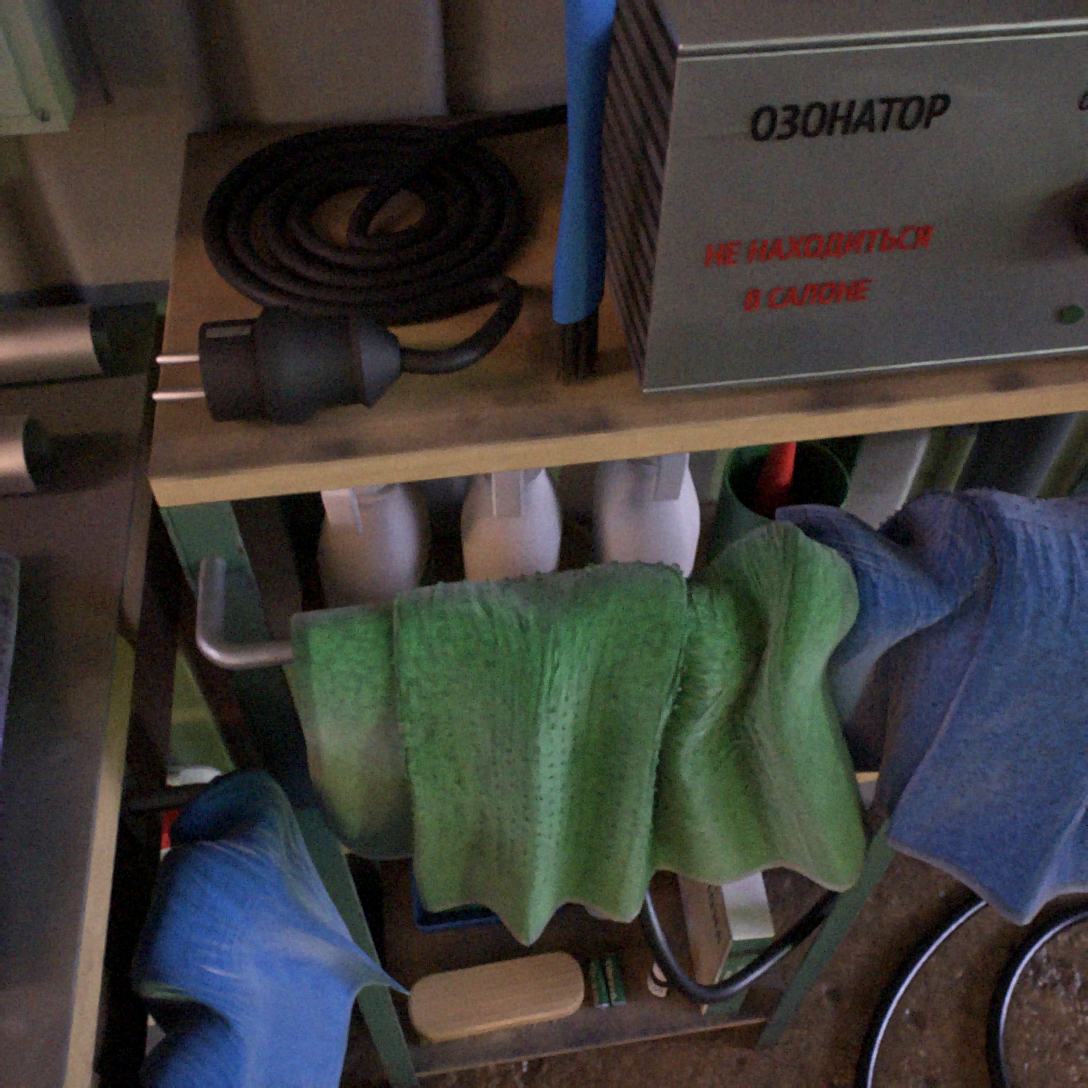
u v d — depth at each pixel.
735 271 0.361
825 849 0.471
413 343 0.431
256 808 0.501
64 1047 0.357
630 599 0.391
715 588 0.402
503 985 1.045
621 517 0.610
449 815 0.457
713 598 0.397
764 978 1.094
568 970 1.055
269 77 0.521
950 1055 1.153
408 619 0.388
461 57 0.540
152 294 0.604
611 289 0.436
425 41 0.520
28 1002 0.366
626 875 0.481
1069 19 0.311
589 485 0.782
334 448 0.394
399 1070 1.007
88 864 0.397
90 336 0.540
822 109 0.319
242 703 0.500
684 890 1.123
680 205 0.338
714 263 0.357
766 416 0.407
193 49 0.511
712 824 0.472
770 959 0.919
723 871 0.505
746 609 0.404
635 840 0.462
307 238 0.461
